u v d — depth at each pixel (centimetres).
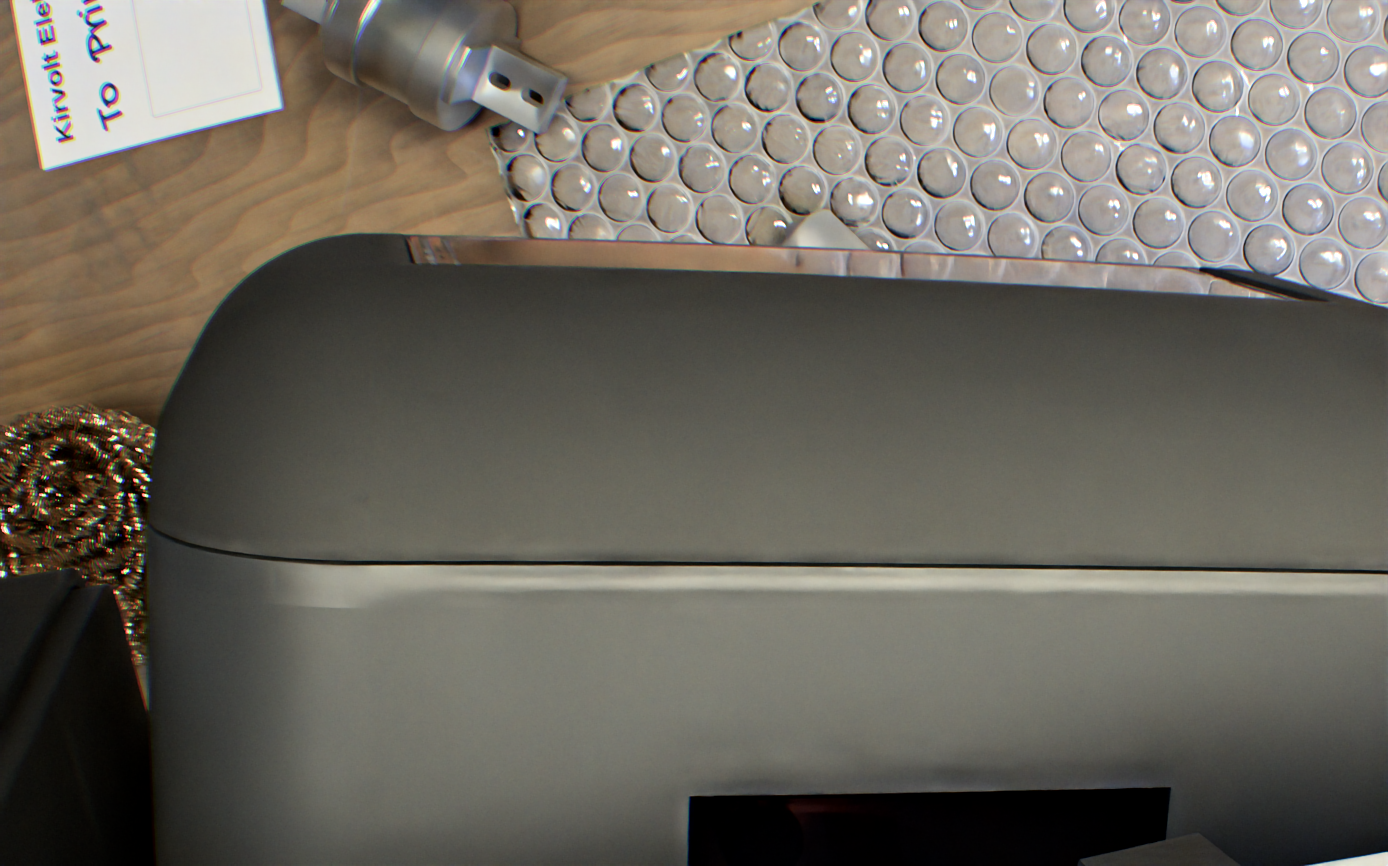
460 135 46.4
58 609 12.2
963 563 10.7
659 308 10.7
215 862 10.3
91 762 11.8
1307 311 12.1
